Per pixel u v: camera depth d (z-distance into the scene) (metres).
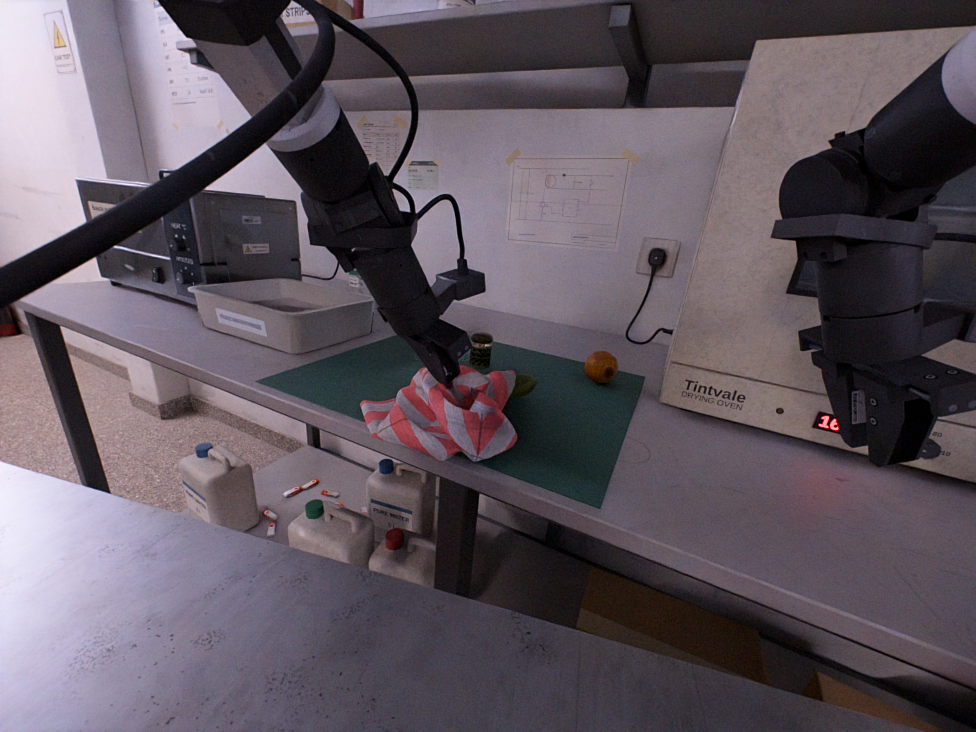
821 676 0.807
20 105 2.085
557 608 1.114
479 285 0.454
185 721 0.185
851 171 0.250
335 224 0.326
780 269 0.478
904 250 0.262
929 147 0.210
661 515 0.376
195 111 1.539
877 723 0.212
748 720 0.208
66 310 0.770
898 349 0.283
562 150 0.942
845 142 0.258
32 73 1.952
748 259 0.489
